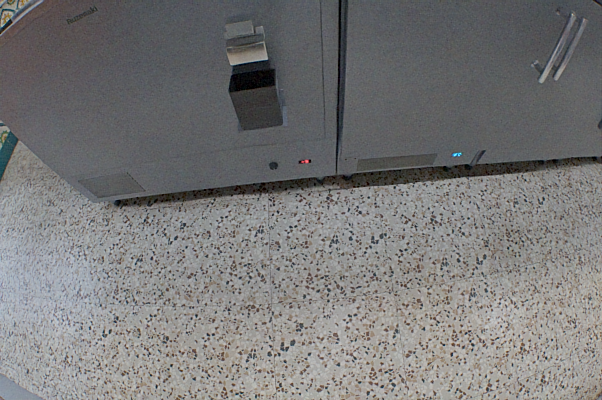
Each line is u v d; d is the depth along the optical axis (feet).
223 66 1.863
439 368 2.470
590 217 3.013
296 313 2.876
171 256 3.265
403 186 3.489
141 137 2.392
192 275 3.139
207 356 2.699
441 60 1.734
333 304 2.894
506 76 1.820
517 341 2.465
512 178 3.426
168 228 3.448
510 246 2.991
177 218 3.507
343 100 2.095
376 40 1.606
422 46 1.639
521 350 2.408
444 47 1.636
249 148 2.710
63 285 3.132
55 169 2.593
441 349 2.560
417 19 1.463
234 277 3.102
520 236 3.034
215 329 2.836
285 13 1.554
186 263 3.212
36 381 2.424
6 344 2.635
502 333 2.539
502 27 1.444
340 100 2.251
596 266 2.672
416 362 2.530
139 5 1.341
